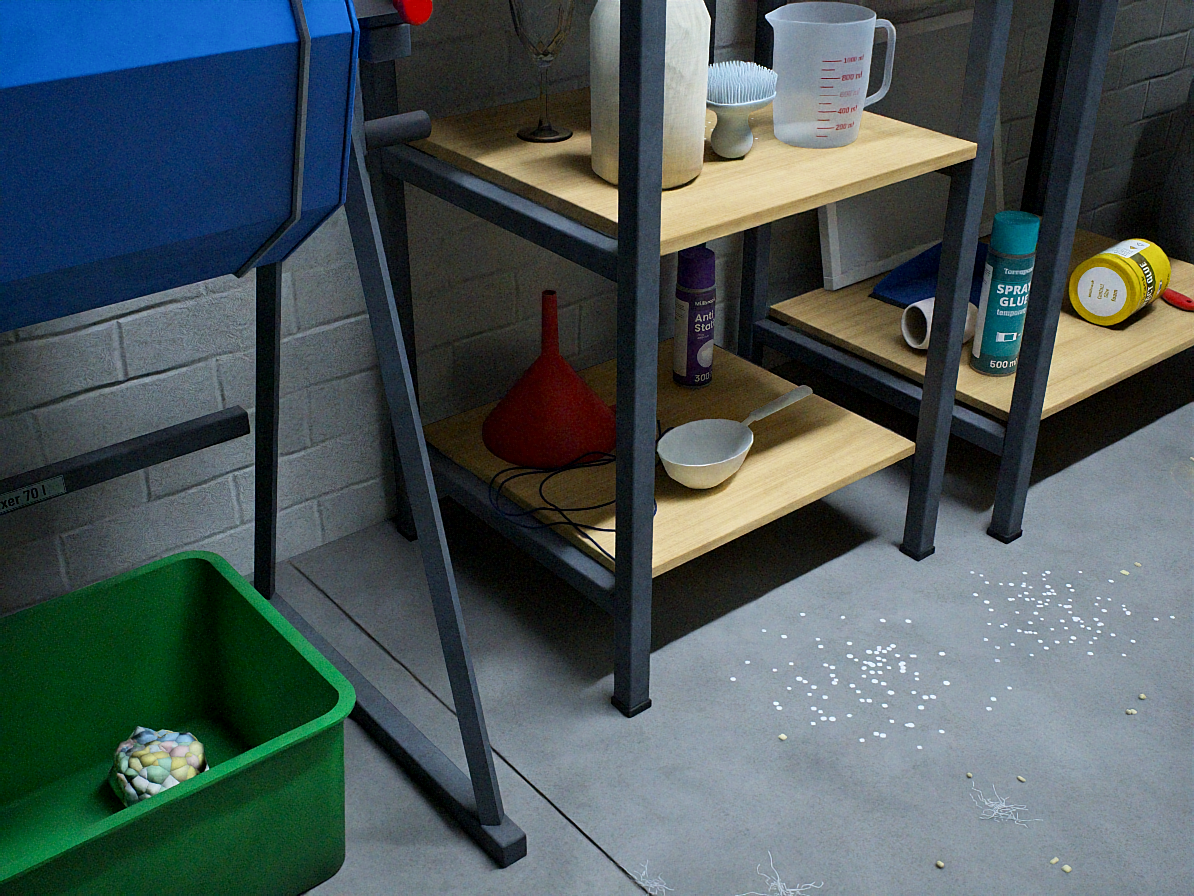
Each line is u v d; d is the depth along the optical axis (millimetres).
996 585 1897
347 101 1067
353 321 1866
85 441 1687
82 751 1564
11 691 1484
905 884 1436
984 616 1835
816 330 2209
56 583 1738
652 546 1560
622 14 1273
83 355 1642
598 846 1485
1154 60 2876
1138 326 2209
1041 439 2250
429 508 1354
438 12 1765
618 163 1345
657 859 1464
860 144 1650
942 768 1585
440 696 1692
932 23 2348
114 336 1658
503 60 1856
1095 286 2191
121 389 1690
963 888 1432
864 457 1848
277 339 1541
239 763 1273
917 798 1543
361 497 1993
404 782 1564
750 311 2258
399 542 1987
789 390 2017
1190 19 2902
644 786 1558
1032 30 2573
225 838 1315
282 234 1137
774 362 2473
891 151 1626
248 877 1359
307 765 1343
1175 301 2267
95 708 1556
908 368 2081
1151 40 2840
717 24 2073
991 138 1665
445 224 1900
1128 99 2872
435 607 1388
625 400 1460
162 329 1693
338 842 1426
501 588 1888
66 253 1000
